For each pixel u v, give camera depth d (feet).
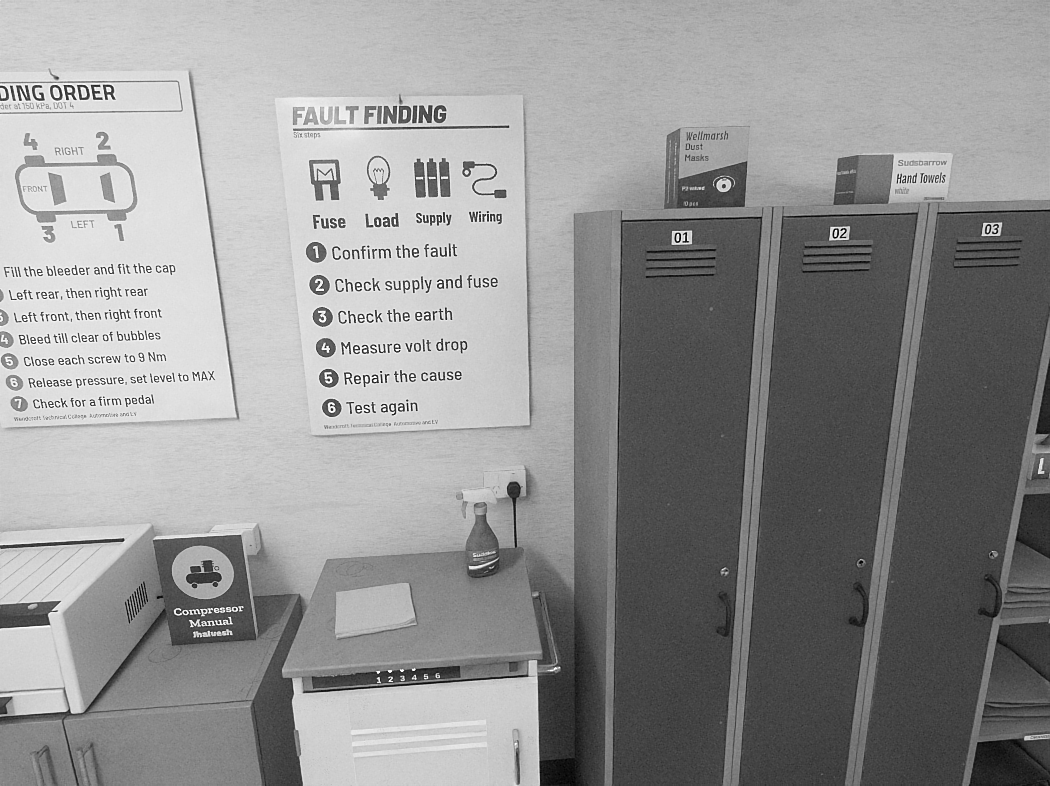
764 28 5.314
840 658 5.151
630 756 5.228
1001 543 5.001
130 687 5.014
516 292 5.649
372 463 5.983
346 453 5.939
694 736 5.229
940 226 4.333
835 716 5.292
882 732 5.373
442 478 6.075
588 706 5.913
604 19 5.201
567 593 6.489
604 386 4.591
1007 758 6.354
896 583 5.016
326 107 5.163
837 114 5.532
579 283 5.413
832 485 4.757
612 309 4.296
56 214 5.200
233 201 5.321
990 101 5.607
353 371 5.708
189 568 5.343
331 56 5.111
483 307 5.659
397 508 6.115
